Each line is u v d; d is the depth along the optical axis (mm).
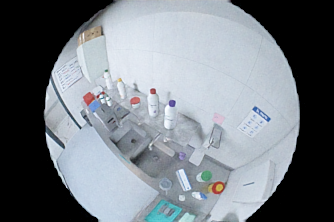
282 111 268
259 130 443
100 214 671
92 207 712
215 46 349
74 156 1375
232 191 578
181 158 996
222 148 772
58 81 811
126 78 938
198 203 663
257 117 416
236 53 309
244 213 218
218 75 444
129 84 976
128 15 384
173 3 243
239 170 732
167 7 277
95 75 880
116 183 1335
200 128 783
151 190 1380
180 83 621
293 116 201
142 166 1094
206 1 170
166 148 1146
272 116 337
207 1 167
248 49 255
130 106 798
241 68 341
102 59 842
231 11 155
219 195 705
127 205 1068
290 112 217
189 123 736
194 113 720
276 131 346
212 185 720
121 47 669
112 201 1034
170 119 602
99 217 591
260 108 380
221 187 656
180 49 460
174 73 595
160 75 669
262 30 128
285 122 268
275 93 268
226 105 523
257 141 495
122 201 1102
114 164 1591
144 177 829
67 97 1241
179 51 472
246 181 409
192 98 645
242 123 511
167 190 762
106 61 913
